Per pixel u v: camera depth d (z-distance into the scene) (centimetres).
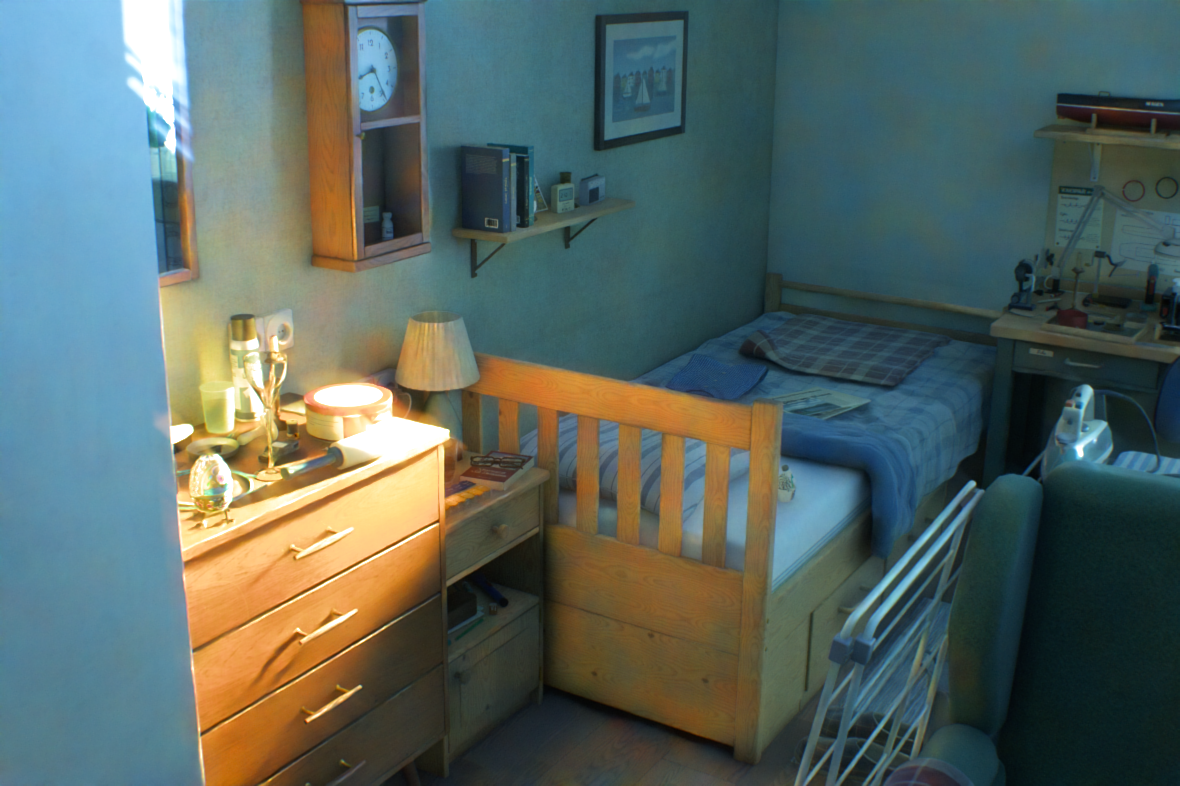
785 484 321.7
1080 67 423.9
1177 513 195.7
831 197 481.1
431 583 275.2
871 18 457.2
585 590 320.9
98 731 185.1
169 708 196.2
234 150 269.4
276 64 275.1
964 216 456.5
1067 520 204.0
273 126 277.4
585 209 361.7
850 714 170.1
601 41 375.1
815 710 329.6
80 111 166.5
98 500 179.0
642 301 424.2
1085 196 431.7
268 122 276.0
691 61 425.8
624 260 410.3
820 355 428.8
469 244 342.0
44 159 163.2
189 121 258.2
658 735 318.7
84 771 184.0
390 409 266.8
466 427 329.3
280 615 237.4
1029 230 445.5
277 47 274.5
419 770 303.7
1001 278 454.7
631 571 312.1
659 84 407.4
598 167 388.7
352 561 252.2
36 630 173.4
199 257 266.2
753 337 427.3
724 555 298.1
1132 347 376.9
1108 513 200.6
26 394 166.5
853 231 479.7
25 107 159.6
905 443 359.1
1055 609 206.1
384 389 271.0
